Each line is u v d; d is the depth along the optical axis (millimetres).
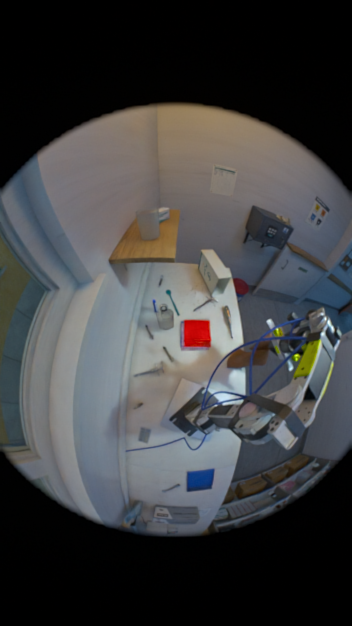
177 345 617
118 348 468
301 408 120
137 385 536
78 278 277
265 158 274
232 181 617
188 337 620
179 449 404
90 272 268
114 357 433
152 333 641
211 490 254
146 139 202
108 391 370
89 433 218
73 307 262
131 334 569
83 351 231
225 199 803
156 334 639
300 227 760
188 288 757
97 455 208
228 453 377
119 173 223
